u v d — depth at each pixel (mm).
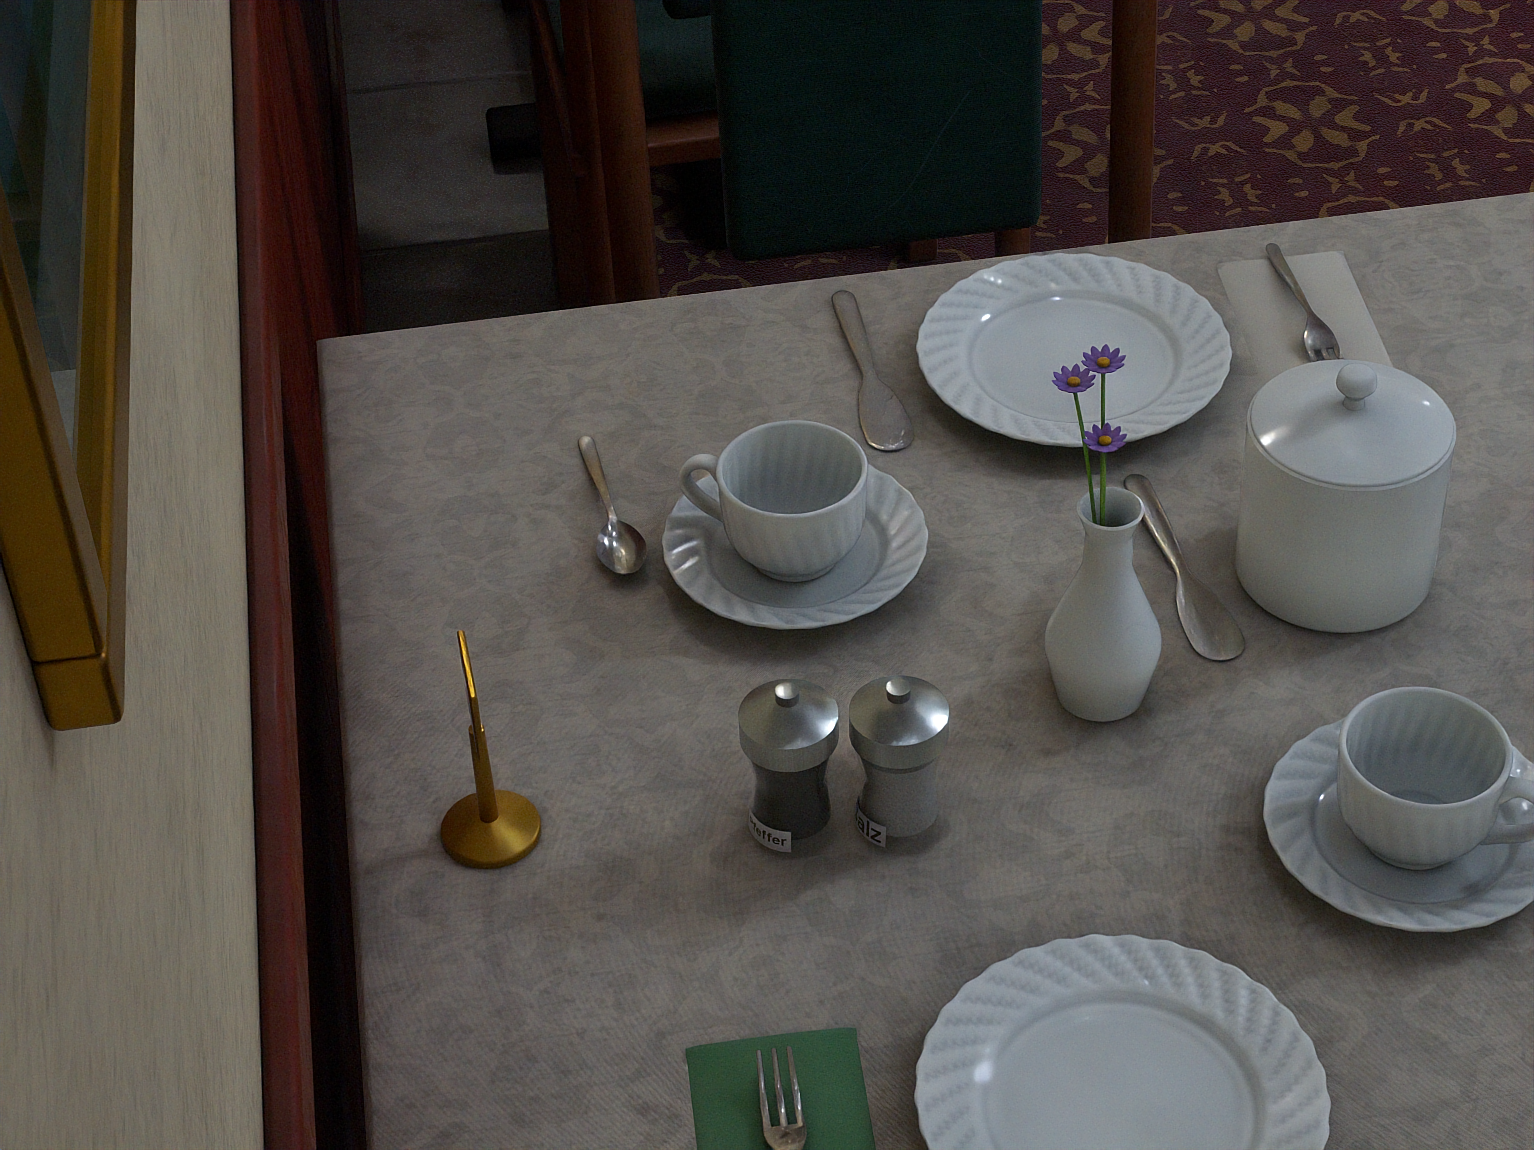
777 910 1430
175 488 1134
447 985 1401
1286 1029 1339
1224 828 1460
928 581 1607
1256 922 1413
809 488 1629
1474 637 1558
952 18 2055
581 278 3035
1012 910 1425
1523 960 1390
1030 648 1564
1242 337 1763
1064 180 3214
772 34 2041
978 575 1609
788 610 1571
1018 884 1437
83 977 761
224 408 1394
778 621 1558
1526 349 1744
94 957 784
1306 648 1556
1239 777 1487
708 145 2515
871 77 2073
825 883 1442
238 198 1634
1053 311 1777
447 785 1502
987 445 1694
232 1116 1051
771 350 1769
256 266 1582
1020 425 1681
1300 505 1511
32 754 728
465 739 1527
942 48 2068
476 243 3163
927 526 1642
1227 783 1484
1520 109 3288
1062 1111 1323
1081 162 3239
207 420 1301
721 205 3148
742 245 2138
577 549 1638
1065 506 1651
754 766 1428
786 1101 1339
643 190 2101
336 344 1789
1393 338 1757
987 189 2141
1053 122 3302
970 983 1364
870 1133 1326
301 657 1682
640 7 2609
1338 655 1551
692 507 1636
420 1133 1335
